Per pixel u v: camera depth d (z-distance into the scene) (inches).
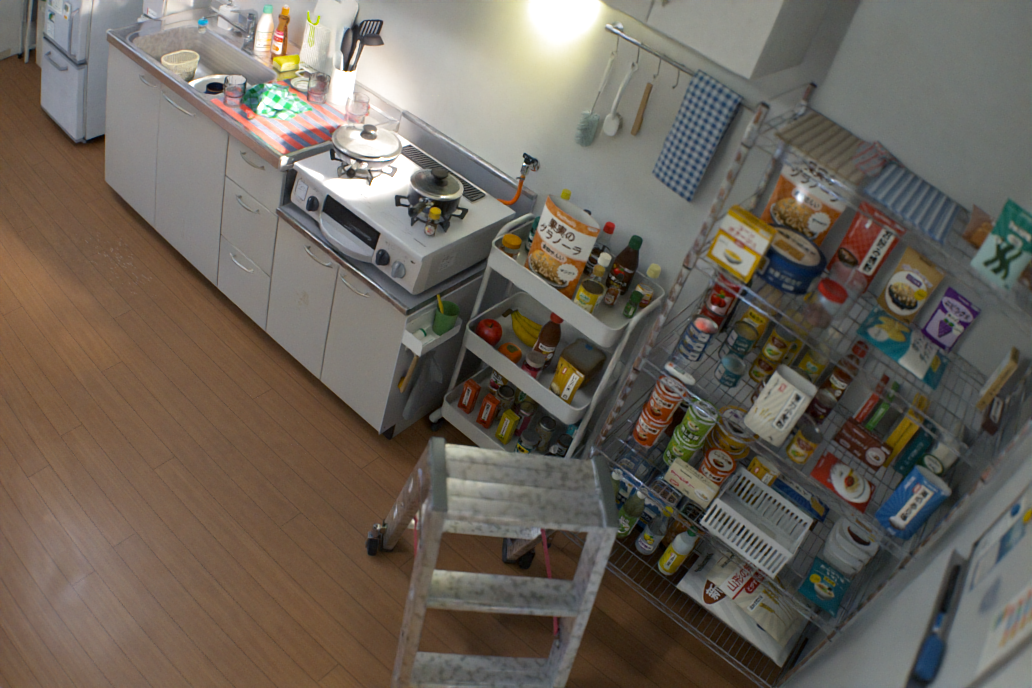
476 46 98.94
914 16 67.76
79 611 78.84
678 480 91.45
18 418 93.47
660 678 95.57
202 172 108.39
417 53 104.81
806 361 86.32
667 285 97.27
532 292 91.61
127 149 119.37
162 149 112.72
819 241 80.37
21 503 85.26
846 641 84.55
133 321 112.11
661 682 95.18
